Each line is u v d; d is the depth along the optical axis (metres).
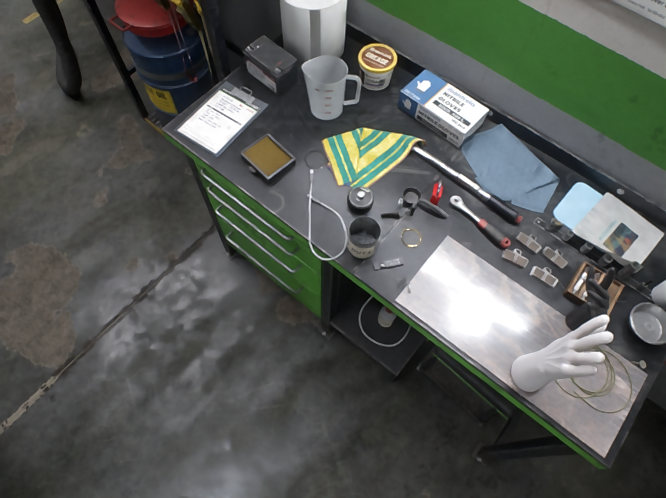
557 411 1.050
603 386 1.072
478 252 1.221
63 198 2.293
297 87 1.454
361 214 1.264
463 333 1.125
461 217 1.265
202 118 1.390
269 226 1.333
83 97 2.571
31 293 2.081
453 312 1.147
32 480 1.760
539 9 1.083
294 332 2.024
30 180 2.336
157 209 2.274
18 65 2.671
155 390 1.912
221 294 2.093
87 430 1.841
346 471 1.794
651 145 1.138
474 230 1.249
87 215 2.254
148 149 2.425
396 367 1.768
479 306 1.155
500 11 1.151
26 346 1.980
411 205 1.279
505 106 1.352
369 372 1.956
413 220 1.259
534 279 1.191
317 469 1.796
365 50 1.406
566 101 1.209
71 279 2.113
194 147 1.351
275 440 1.838
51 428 1.842
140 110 2.420
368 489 1.768
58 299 2.071
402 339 1.804
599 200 1.290
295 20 1.340
